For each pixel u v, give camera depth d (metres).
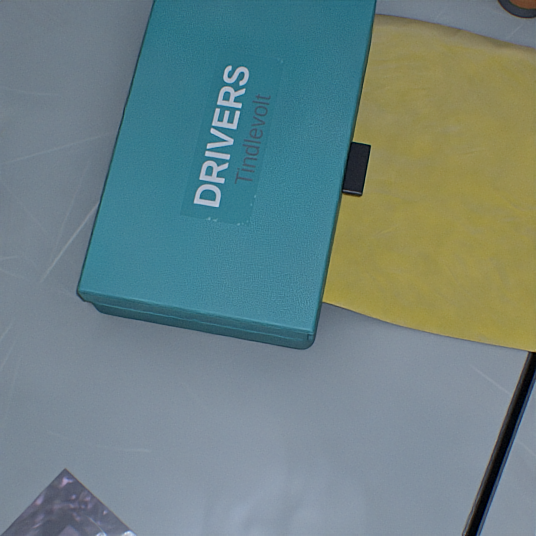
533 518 0.582
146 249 0.577
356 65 0.610
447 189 0.640
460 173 0.644
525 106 0.659
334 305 0.618
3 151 0.646
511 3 0.677
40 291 0.618
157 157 0.595
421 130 0.651
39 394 0.599
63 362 0.605
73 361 0.606
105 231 0.581
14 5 0.677
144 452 0.590
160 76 0.611
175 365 0.606
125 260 0.576
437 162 0.646
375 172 0.639
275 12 0.622
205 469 0.588
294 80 0.608
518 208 0.637
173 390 0.601
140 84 0.609
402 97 0.656
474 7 0.682
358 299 0.612
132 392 0.601
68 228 0.631
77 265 0.624
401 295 0.618
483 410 0.600
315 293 0.568
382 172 0.639
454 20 0.679
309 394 0.602
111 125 0.652
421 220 0.633
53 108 0.655
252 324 0.569
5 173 0.641
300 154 0.593
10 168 0.642
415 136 0.650
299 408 0.599
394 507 0.583
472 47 0.671
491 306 0.618
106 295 0.571
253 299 0.567
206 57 0.614
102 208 0.586
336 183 0.587
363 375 0.606
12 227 0.630
